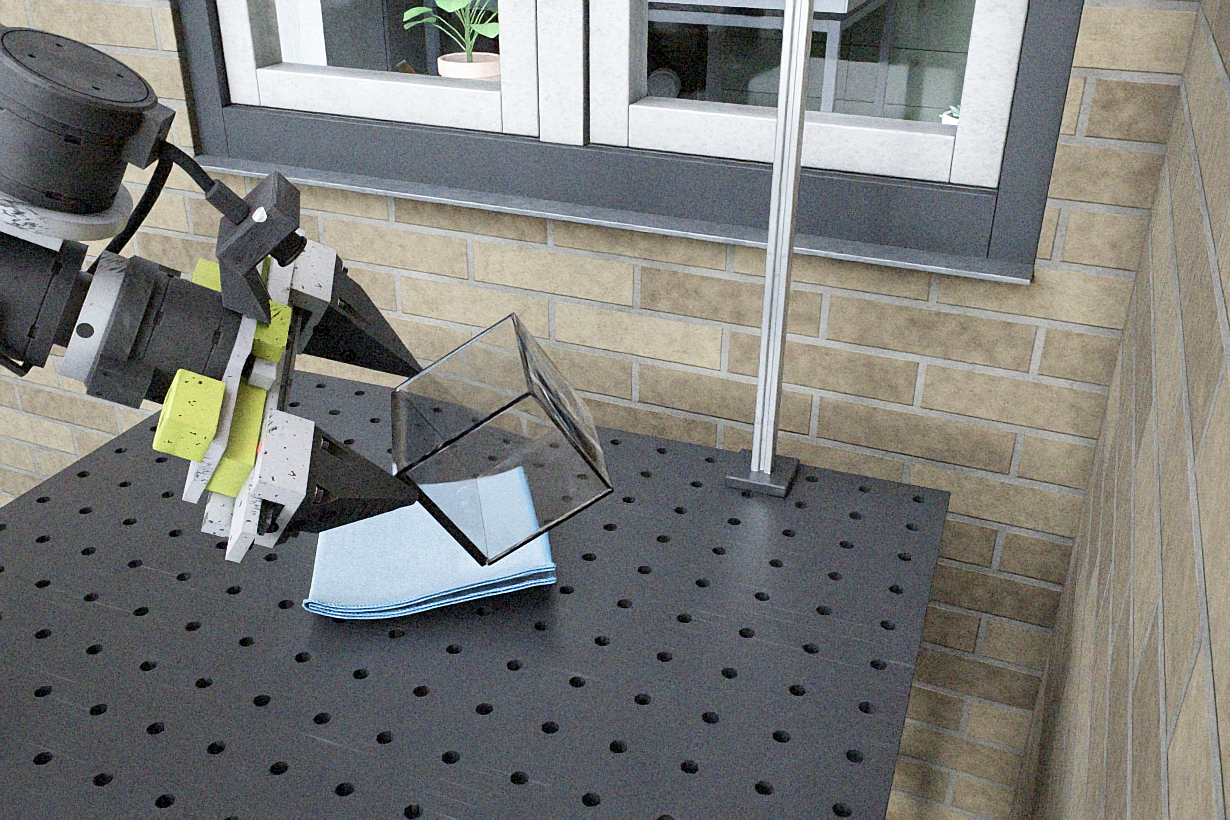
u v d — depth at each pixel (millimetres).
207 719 778
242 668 826
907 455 1339
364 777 731
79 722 775
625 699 799
